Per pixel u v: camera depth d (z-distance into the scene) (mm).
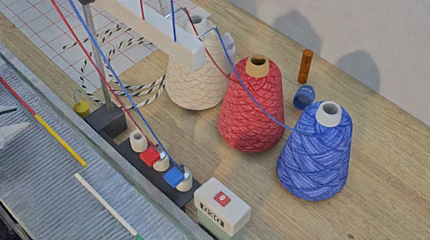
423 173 794
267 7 991
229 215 594
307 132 659
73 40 981
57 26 1008
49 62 943
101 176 717
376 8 794
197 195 612
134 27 546
